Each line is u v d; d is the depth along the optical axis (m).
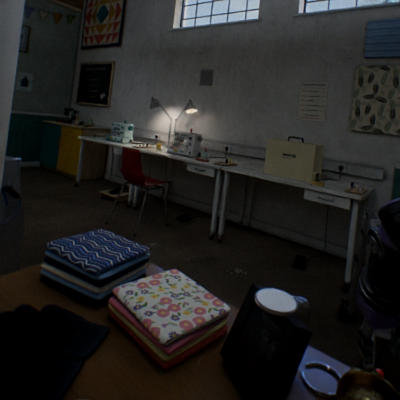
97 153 5.058
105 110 5.339
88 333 0.554
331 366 0.551
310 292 2.256
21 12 1.488
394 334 0.448
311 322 1.901
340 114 3.083
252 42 3.742
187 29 4.380
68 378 0.458
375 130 2.858
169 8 4.627
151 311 0.559
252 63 3.718
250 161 3.624
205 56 4.149
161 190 4.241
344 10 3.116
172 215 3.667
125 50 5.155
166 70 4.556
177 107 4.368
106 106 5.332
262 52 3.651
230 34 3.941
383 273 0.383
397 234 0.330
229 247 2.910
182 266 2.434
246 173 2.841
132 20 5.114
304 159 2.697
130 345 0.548
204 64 4.148
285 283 2.347
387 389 0.417
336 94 3.121
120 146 3.920
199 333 0.547
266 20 3.656
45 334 0.539
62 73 5.825
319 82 3.228
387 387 0.417
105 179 5.163
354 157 2.975
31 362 0.478
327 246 3.038
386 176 2.807
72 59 5.960
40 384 0.444
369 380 0.427
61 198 3.847
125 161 3.129
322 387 0.504
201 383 0.485
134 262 0.723
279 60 3.516
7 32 1.439
